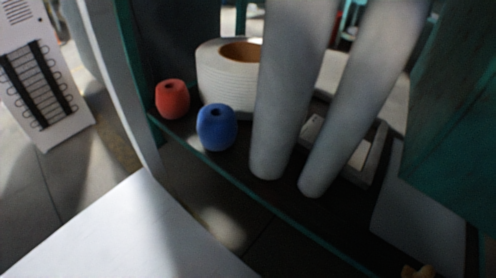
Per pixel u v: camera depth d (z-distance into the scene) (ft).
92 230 1.254
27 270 0.950
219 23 3.197
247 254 1.912
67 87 2.481
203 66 2.036
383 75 0.768
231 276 1.142
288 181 1.768
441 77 0.830
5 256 1.483
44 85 2.152
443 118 0.641
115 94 1.042
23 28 1.630
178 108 2.149
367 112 0.922
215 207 2.264
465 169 0.615
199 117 1.788
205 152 1.958
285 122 1.214
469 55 0.561
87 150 2.725
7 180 2.183
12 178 2.221
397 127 3.446
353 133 1.035
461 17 0.746
